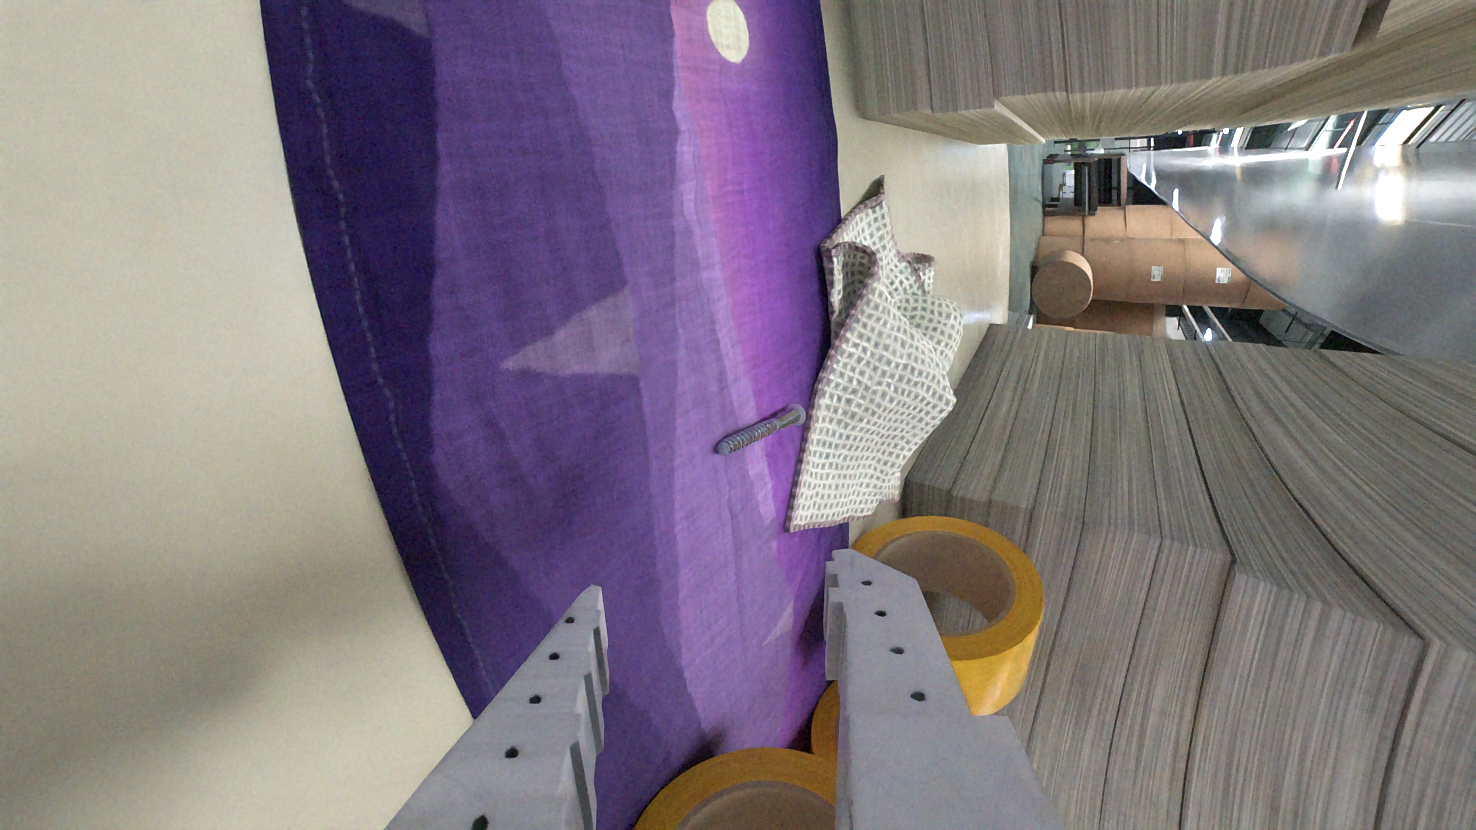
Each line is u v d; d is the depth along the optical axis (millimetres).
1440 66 207
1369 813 218
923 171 346
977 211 499
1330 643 203
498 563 119
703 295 169
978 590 266
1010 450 354
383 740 98
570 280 131
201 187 75
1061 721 303
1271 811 240
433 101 103
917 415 251
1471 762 195
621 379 145
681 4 155
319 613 90
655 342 155
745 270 186
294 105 84
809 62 216
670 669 171
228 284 79
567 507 134
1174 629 243
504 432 119
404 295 101
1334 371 340
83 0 61
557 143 124
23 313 59
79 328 63
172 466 72
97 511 65
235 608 79
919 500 354
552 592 131
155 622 70
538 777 50
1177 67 157
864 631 71
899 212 309
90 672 65
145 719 69
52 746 63
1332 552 218
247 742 79
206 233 76
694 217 164
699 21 162
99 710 65
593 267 136
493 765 52
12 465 59
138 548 68
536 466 126
